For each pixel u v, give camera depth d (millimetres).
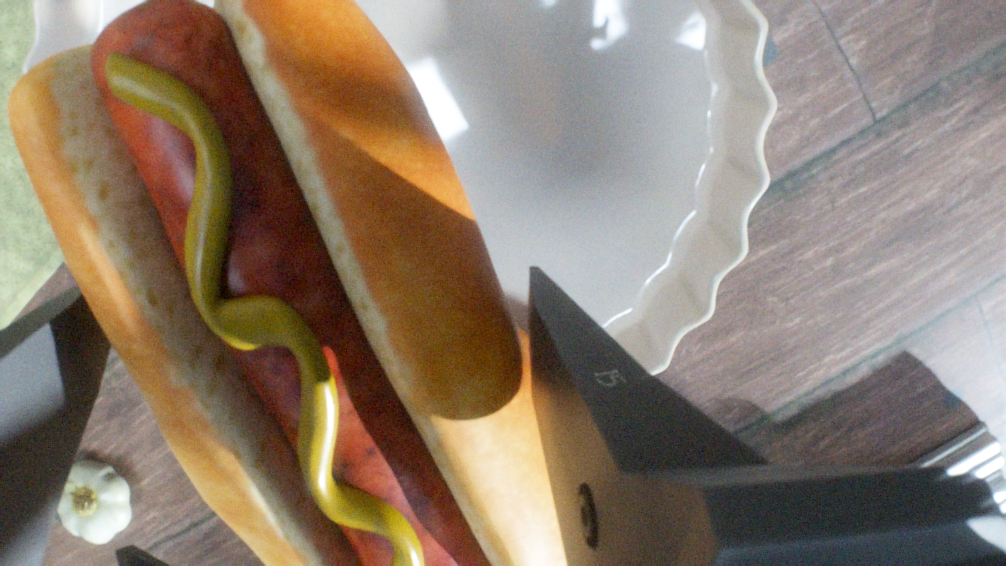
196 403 107
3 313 353
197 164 91
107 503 378
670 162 298
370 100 101
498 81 285
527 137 295
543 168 301
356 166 99
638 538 71
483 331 116
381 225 102
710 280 285
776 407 356
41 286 348
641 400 88
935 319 330
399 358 107
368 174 101
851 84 285
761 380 350
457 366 111
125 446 393
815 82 286
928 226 310
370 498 113
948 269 318
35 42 246
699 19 270
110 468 391
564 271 322
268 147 100
